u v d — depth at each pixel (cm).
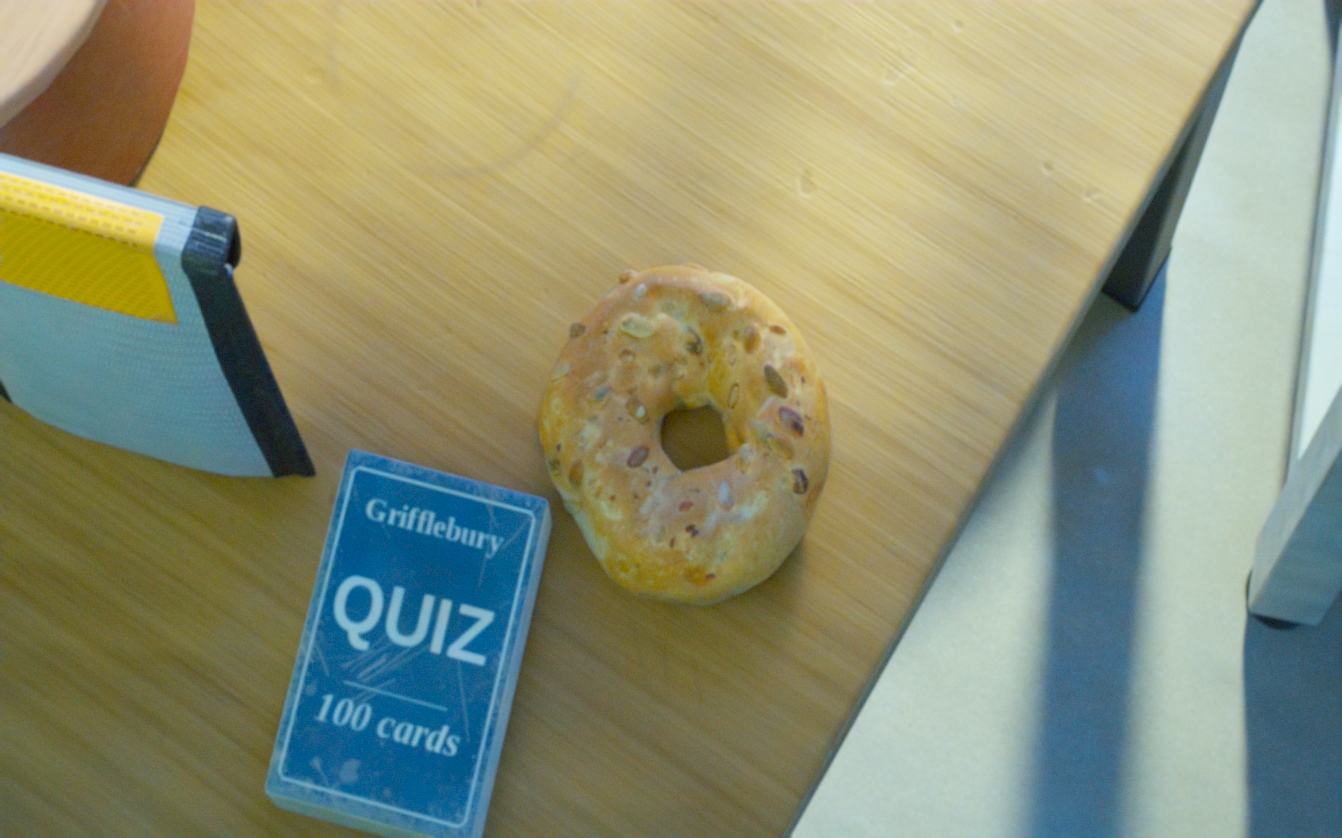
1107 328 165.5
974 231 87.8
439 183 89.0
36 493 86.9
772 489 82.9
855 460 86.0
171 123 90.0
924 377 86.6
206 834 83.9
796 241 88.0
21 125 81.7
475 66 90.0
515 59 90.0
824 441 83.9
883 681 160.6
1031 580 161.7
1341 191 152.5
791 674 84.3
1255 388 164.2
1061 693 159.9
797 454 83.3
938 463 85.8
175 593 85.9
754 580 83.5
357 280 88.3
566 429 83.9
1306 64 169.3
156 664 85.3
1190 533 162.1
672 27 90.1
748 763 83.7
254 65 90.4
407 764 82.1
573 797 83.6
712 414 86.6
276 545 86.1
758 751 83.7
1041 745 159.2
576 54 90.0
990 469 85.9
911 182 88.3
